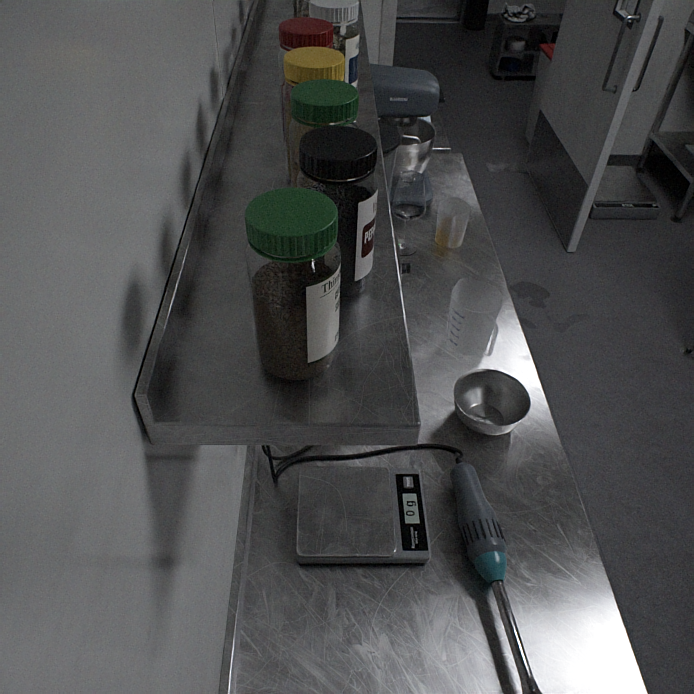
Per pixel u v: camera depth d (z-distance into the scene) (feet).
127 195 1.498
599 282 10.281
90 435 1.267
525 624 3.271
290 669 3.091
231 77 3.073
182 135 2.074
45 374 1.061
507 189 12.493
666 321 9.581
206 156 2.495
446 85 16.496
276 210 1.454
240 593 3.192
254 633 3.216
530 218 11.704
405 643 3.191
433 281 5.431
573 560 3.540
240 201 2.427
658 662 5.920
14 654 0.959
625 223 11.629
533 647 3.187
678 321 9.586
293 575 3.448
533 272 10.456
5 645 0.931
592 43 9.872
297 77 2.177
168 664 1.915
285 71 2.214
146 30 1.652
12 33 0.945
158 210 1.778
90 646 1.272
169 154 1.901
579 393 8.450
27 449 0.998
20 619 0.977
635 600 6.358
